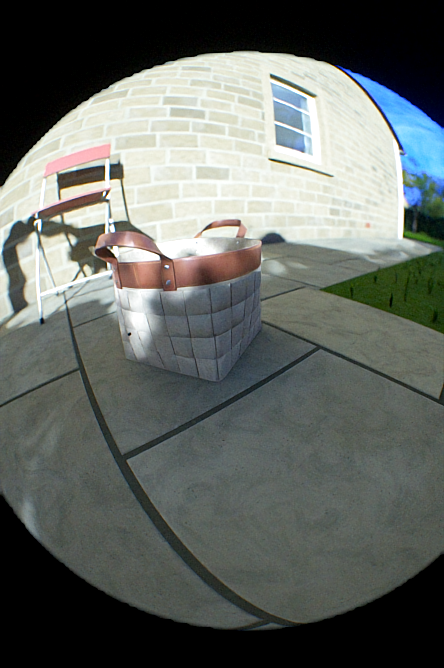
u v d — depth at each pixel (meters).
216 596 0.136
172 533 0.211
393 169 3.705
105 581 0.112
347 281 1.052
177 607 0.109
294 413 0.385
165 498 0.253
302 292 0.903
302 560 0.178
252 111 1.466
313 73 1.475
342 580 0.140
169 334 0.427
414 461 0.269
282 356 0.530
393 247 2.635
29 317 0.849
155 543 0.193
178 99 1.050
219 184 1.633
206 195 1.605
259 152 1.719
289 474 0.287
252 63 1.054
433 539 0.138
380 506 0.222
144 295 0.396
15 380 0.433
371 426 0.344
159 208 1.422
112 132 0.930
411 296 0.903
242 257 0.411
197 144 1.364
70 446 0.302
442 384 0.407
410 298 0.878
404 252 2.308
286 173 2.000
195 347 0.432
